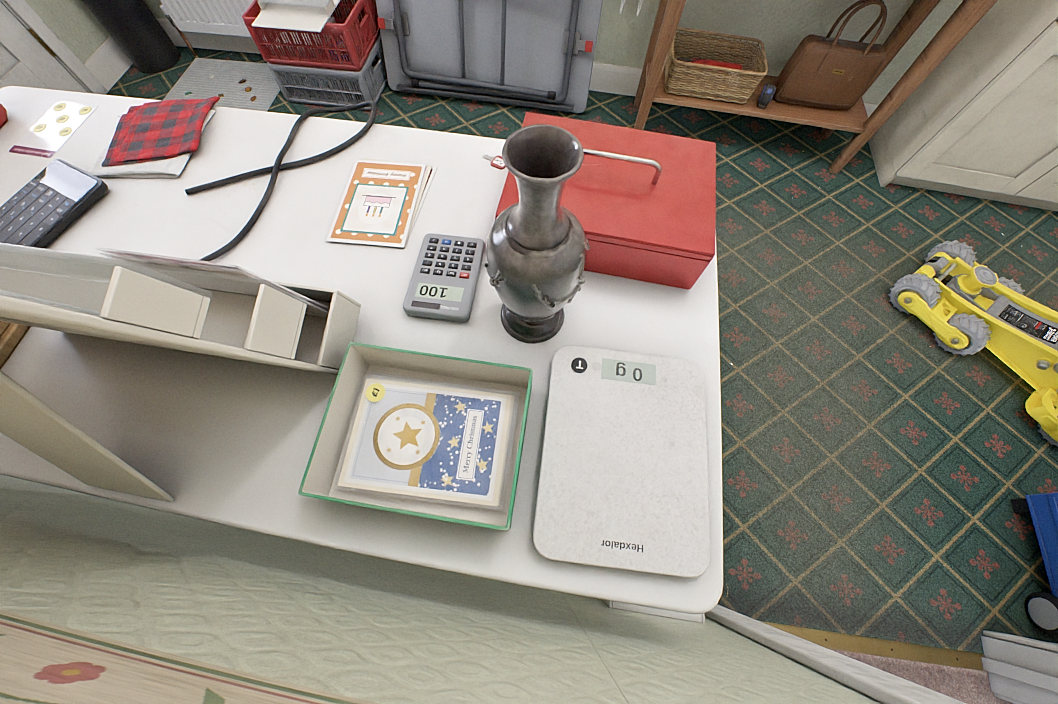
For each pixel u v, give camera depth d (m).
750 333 1.321
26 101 0.640
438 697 0.214
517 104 1.712
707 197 0.479
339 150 0.595
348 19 1.408
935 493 1.128
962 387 1.260
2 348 0.452
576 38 1.503
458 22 1.524
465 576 0.651
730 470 1.147
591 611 0.539
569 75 1.580
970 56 1.268
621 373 0.449
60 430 0.301
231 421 0.437
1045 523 1.019
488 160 0.598
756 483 1.133
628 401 0.437
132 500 0.403
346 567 0.534
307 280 0.510
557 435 0.421
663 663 0.349
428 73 1.643
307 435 0.433
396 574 0.555
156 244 0.529
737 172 1.608
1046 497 1.027
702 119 1.728
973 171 1.445
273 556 0.509
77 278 0.254
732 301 1.368
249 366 0.463
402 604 0.398
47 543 0.347
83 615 0.222
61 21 1.538
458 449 0.411
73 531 0.412
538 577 0.385
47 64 1.523
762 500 1.115
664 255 0.465
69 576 0.278
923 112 1.431
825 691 0.336
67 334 0.474
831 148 1.680
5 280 0.255
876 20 1.252
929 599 1.021
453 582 0.576
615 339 0.486
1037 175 1.409
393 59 1.650
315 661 0.228
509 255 0.345
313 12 1.412
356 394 0.441
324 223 0.546
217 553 0.458
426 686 0.224
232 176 0.567
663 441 0.421
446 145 0.609
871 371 1.276
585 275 0.521
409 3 1.500
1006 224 1.539
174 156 0.583
